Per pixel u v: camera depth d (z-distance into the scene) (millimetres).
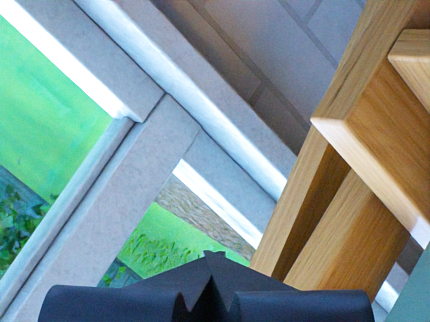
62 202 890
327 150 607
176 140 902
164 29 812
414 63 476
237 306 135
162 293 135
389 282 1038
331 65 988
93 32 835
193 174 936
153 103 885
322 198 602
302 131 975
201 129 924
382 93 492
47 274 835
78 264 854
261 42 925
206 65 844
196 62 837
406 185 513
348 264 539
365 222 543
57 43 818
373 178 517
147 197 890
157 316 131
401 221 551
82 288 136
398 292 1050
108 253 872
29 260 843
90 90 885
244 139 886
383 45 495
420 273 517
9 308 835
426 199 525
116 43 853
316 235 554
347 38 997
